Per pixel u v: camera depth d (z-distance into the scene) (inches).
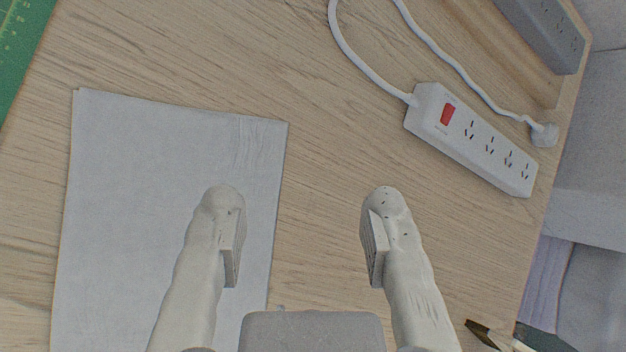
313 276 17.16
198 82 13.42
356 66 17.33
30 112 10.86
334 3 15.95
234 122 14.22
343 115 17.20
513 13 21.53
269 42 14.79
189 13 13.01
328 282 17.69
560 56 23.90
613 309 50.37
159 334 5.17
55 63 11.07
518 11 21.25
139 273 12.86
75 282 11.83
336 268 17.88
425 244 21.40
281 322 3.67
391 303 6.41
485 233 24.72
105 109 11.80
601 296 51.44
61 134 11.32
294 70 15.54
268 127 15.04
